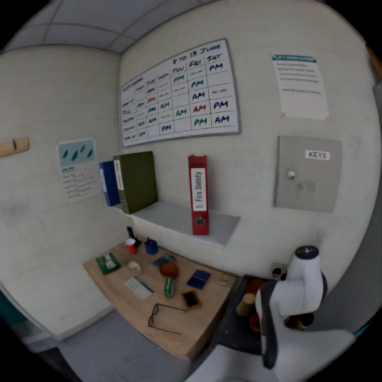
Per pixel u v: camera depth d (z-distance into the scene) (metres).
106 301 0.930
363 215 0.273
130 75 0.826
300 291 0.177
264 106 0.466
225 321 0.423
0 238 0.258
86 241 0.856
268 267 0.614
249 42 0.380
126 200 0.720
